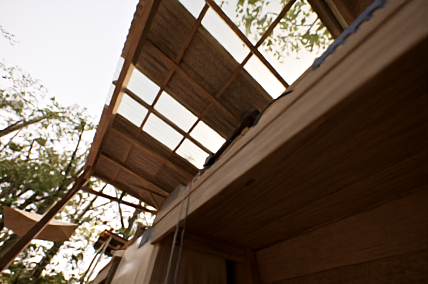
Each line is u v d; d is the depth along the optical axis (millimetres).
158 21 1393
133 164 2455
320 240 620
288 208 555
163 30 1413
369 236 516
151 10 1170
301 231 684
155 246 547
